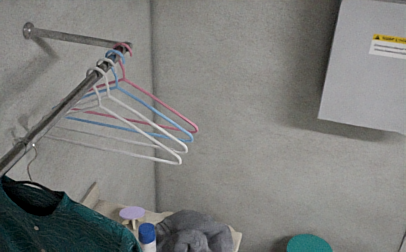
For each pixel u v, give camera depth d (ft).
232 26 6.926
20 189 3.180
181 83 7.705
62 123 5.224
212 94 7.652
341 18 5.641
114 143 6.757
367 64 5.854
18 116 4.411
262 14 6.702
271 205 8.572
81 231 3.131
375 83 5.957
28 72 4.434
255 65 7.160
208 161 8.431
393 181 7.578
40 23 4.474
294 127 7.554
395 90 5.933
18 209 3.187
